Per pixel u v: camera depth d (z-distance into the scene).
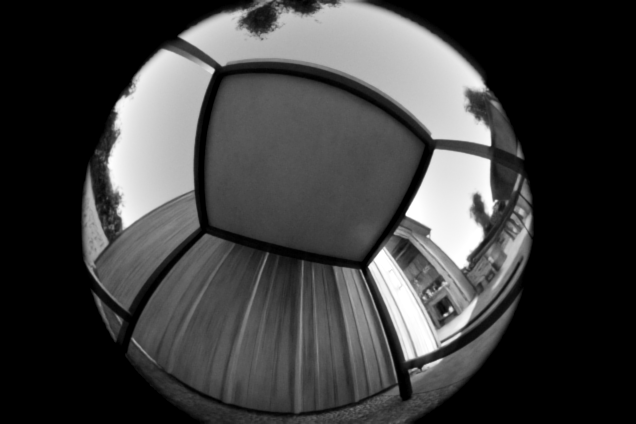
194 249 0.671
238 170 0.471
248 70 0.216
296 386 0.217
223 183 0.496
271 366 0.293
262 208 0.570
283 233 0.646
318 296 0.719
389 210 0.578
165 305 0.273
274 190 0.526
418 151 0.404
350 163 0.465
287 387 0.211
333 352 0.407
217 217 0.591
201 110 0.270
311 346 0.427
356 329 0.546
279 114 0.362
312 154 0.450
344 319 0.586
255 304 0.553
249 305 0.526
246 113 0.346
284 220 0.605
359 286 0.875
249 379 0.201
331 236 0.659
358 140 0.414
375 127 0.378
